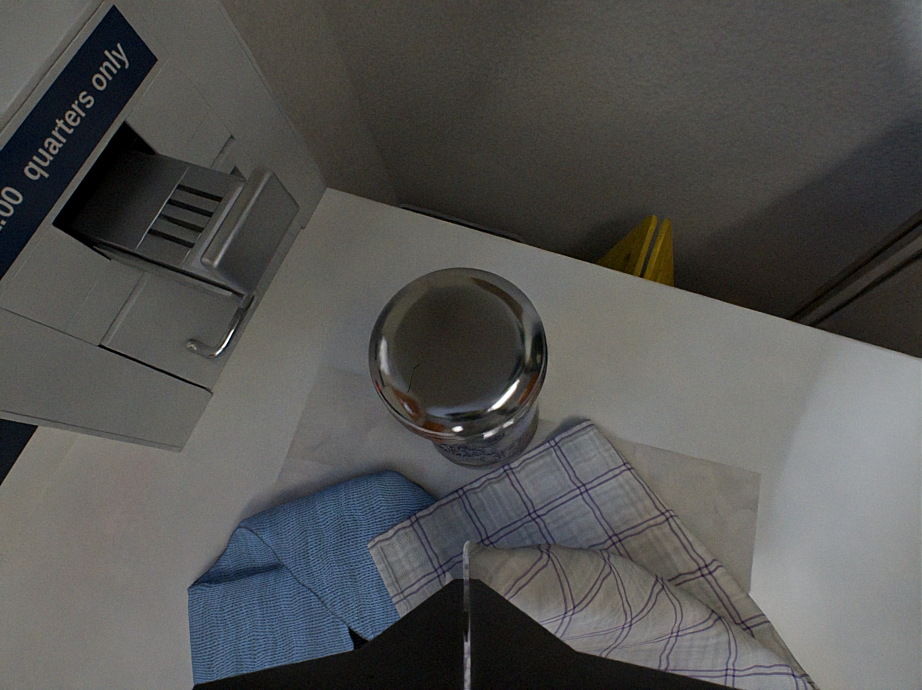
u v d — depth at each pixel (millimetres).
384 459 329
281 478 335
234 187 238
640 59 582
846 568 276
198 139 279
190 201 239
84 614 325
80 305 247
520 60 649
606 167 767
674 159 699
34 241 218
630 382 325
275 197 218
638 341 333
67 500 352
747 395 312
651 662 248
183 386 332
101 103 225
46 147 210
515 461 316
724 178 695
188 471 347
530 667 73
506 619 93
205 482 342
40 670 317
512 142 799
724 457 302
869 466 290
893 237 577
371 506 299
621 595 200
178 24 246
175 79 254
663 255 714
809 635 268
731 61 542
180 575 324
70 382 256
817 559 279
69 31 204
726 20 506
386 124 885
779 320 325
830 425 300
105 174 252
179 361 317
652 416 316
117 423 292
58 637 322
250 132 313
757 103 574
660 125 656
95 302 254
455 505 307
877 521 281
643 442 312
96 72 219
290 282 385
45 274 227
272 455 342
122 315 270
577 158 773
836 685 260
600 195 832
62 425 260
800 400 307
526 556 149
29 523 350
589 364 332
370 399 344
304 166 373
